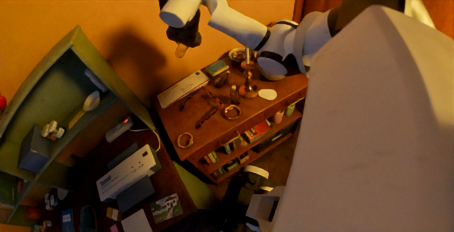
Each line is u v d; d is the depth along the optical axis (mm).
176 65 732
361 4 95
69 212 644
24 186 440
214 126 667
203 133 663
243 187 1173
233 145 975
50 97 405
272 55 318
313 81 84
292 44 275
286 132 1304
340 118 59
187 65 767
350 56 63
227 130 655
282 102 748
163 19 286
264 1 618
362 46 57
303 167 67
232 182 1386
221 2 276
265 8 660
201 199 869
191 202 615
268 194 559
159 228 591
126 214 623
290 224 59
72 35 257
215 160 1022
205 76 761
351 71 61
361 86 53
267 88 705
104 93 514
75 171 740
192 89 741
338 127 58
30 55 253
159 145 708
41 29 225
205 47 728
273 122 1074
